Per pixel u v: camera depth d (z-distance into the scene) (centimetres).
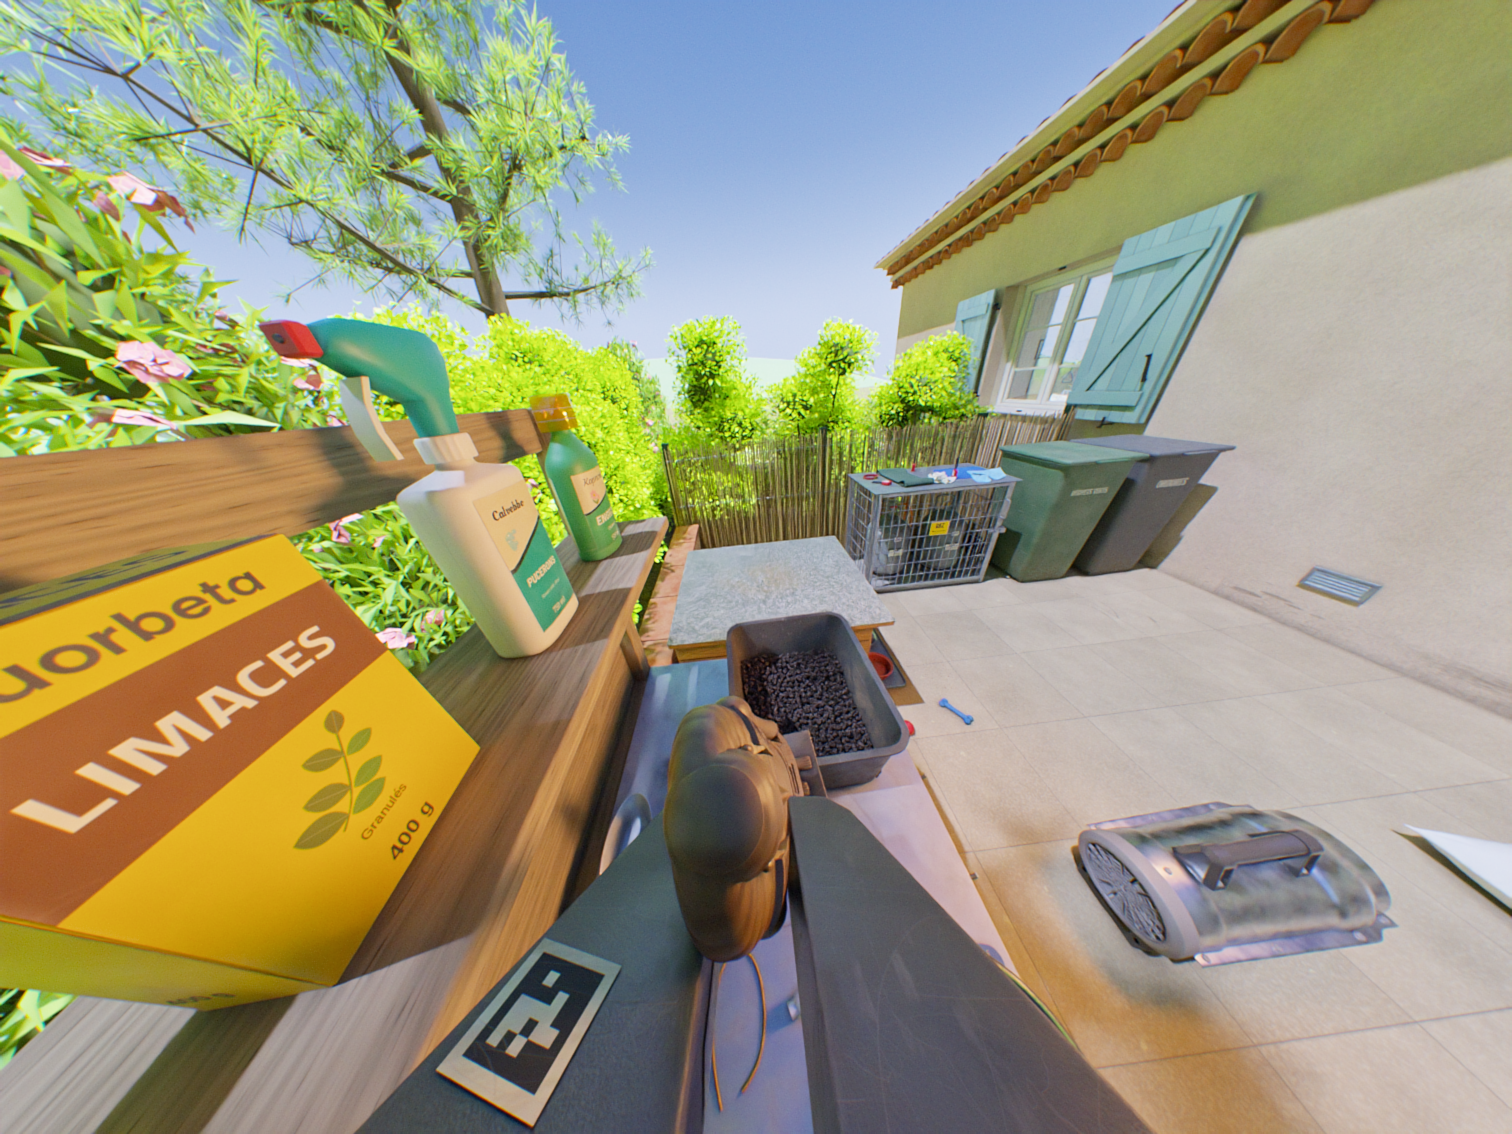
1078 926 85.7
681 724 5.9
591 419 194.1
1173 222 188.1
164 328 53.5
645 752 57.8
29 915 7.0
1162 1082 65.3
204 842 9.6
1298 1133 59.4
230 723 10.4
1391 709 125.9
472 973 12.5
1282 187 154.6
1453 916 79.6
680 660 123.1
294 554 12.7
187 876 9.2
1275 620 172.9
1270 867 68.5
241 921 10.0
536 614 27.1
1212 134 174.3
